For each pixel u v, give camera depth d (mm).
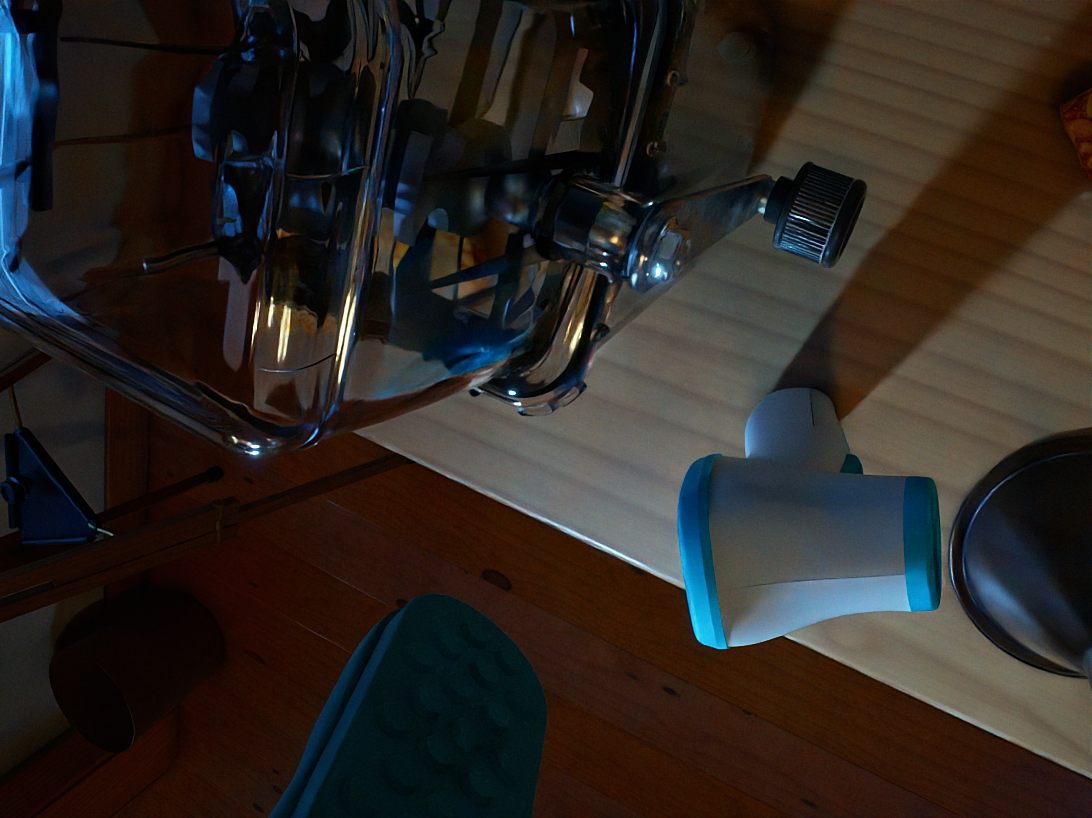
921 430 342
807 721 1474
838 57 312
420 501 1665
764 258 346
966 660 364
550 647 1650
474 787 68
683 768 1613
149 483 1978
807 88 320
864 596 228
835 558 226
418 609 81
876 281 332
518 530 1593
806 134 325
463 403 427
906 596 225
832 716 1451
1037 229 303
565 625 1618
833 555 226
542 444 416
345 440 1694
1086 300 304
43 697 1949
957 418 335
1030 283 310
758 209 267
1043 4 281
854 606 232
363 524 1744
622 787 1689
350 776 61
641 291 184
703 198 200
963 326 324
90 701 1954
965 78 298
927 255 321
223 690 2112
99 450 1825
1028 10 284
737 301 356
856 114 316
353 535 1765
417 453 448
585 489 414
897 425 345
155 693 1849
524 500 430
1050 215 300
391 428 450
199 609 2016
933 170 311
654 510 402
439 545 1681
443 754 68
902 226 322
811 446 282
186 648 1940
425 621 80
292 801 60
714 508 233
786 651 1448
